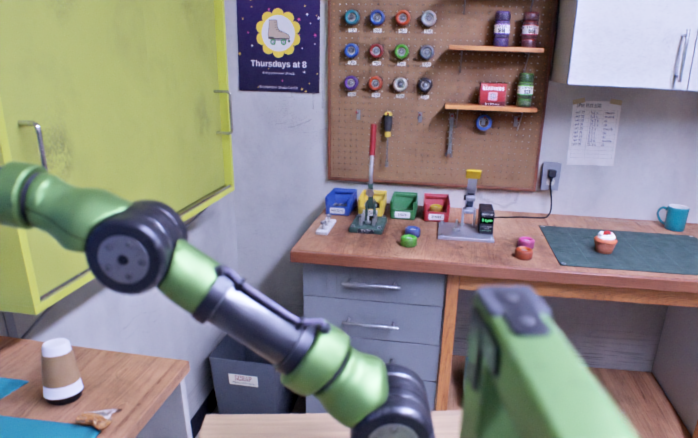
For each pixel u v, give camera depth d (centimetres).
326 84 214.9
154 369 98.9
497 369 23.0
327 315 183.8
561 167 210.6
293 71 215.0
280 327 48.5
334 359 48.5
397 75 206.9
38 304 95.7
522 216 209.8
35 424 82.2
